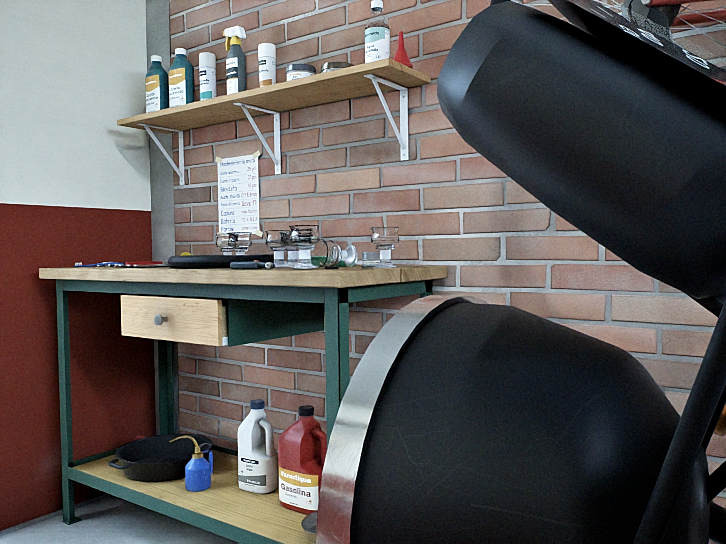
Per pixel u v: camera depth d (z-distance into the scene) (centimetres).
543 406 20.0
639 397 21.1
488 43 16.5
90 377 233.4
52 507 222.0
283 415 214.8
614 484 18.8
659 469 19.6
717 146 13.7
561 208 16.3
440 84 18.2
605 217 15.0
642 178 14.2
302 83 175.8
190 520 173.9
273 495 188.4
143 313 181.2
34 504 216.8
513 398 20.3
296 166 207.3
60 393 211.9
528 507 18.5
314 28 200.8
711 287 15.4
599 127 14.6
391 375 22.1
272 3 211.7
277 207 213.0
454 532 18.9
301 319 188.7
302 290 146.8
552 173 15.5
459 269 174.2
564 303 157.0
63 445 212.0
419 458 19.8
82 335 230.7
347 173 195.2
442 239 176.6
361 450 20.6
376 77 168.6
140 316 182.1
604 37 18.8
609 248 16.1
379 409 21.4
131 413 248.0
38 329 217.4
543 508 18.4
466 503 19.0
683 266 14.7
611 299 150.5
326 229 200.8
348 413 21.6
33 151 215.5
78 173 228.9
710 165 13.6
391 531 19.6
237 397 227.9
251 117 201.3
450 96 17.6
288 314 183.9
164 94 227.0
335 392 142.0
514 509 18.6
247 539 160.7
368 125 189.9
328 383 143.1
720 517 27.7
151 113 216.1
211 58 211.8
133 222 247.7
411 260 183.2
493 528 18.6
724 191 13.6
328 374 143.1
